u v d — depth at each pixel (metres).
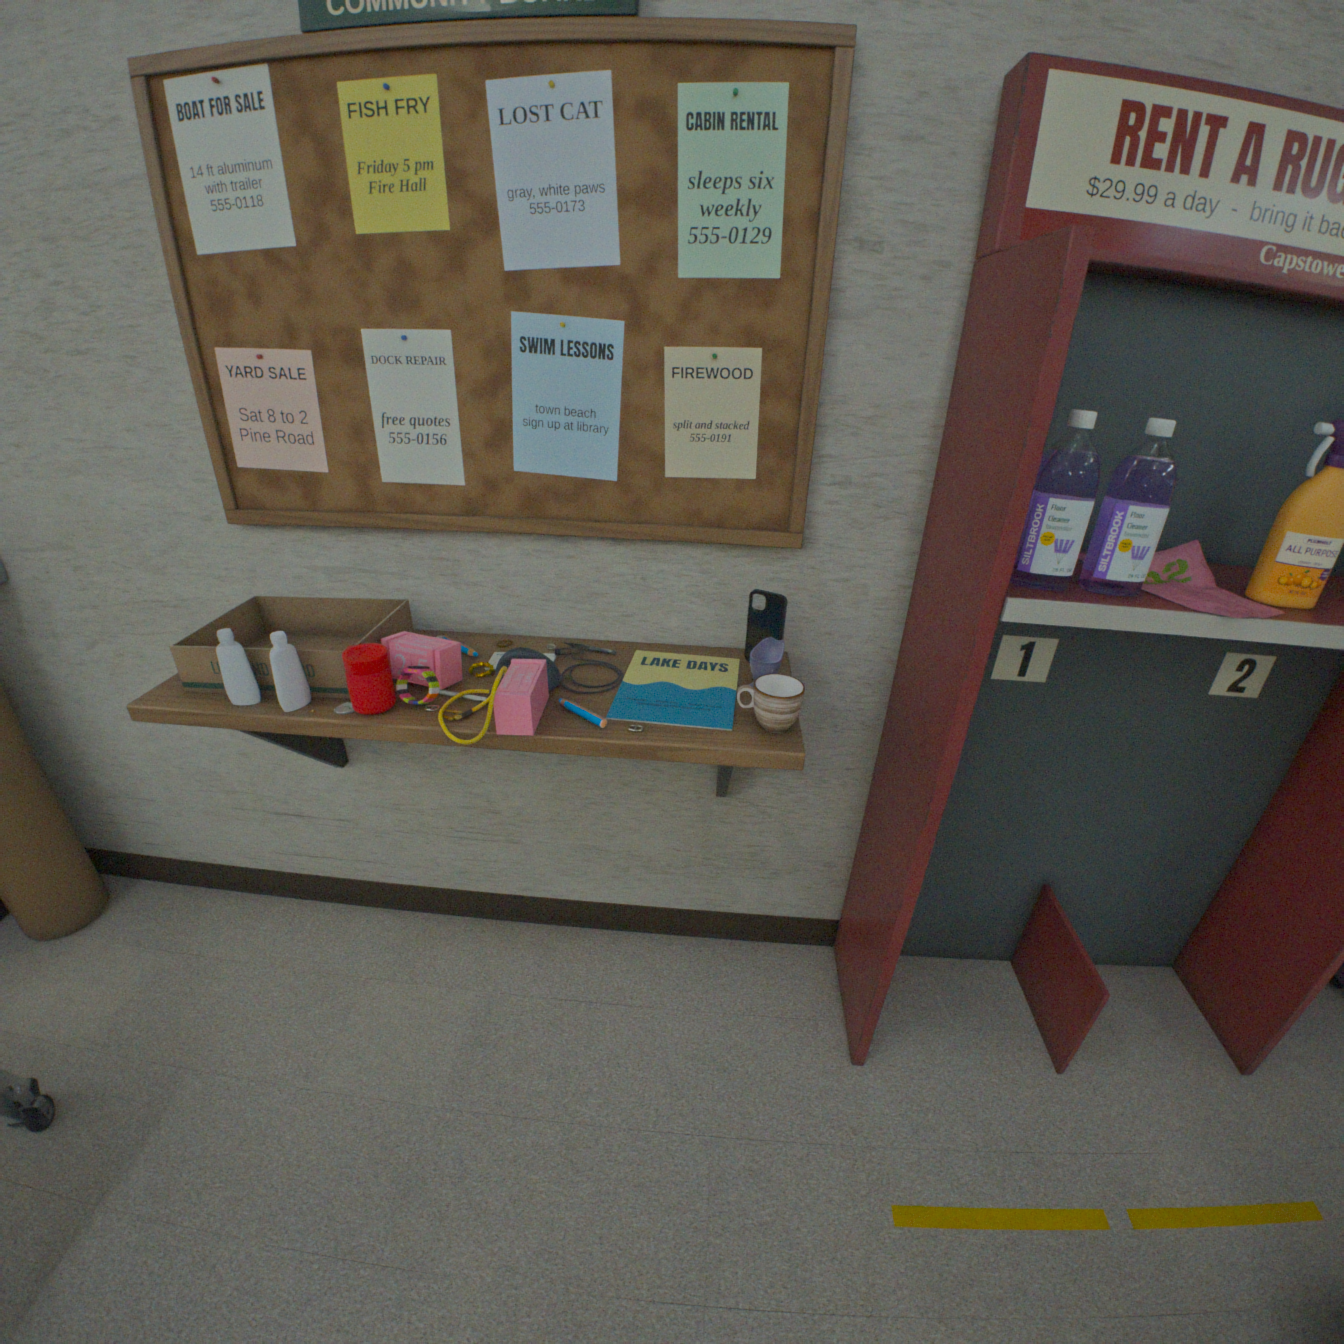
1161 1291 1.059
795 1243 1.150
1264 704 1.321
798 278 1.019
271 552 1.331
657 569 1.298
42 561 1.372
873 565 1.264
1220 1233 1.138
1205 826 1.488
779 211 0.974
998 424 0.888
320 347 1.111
